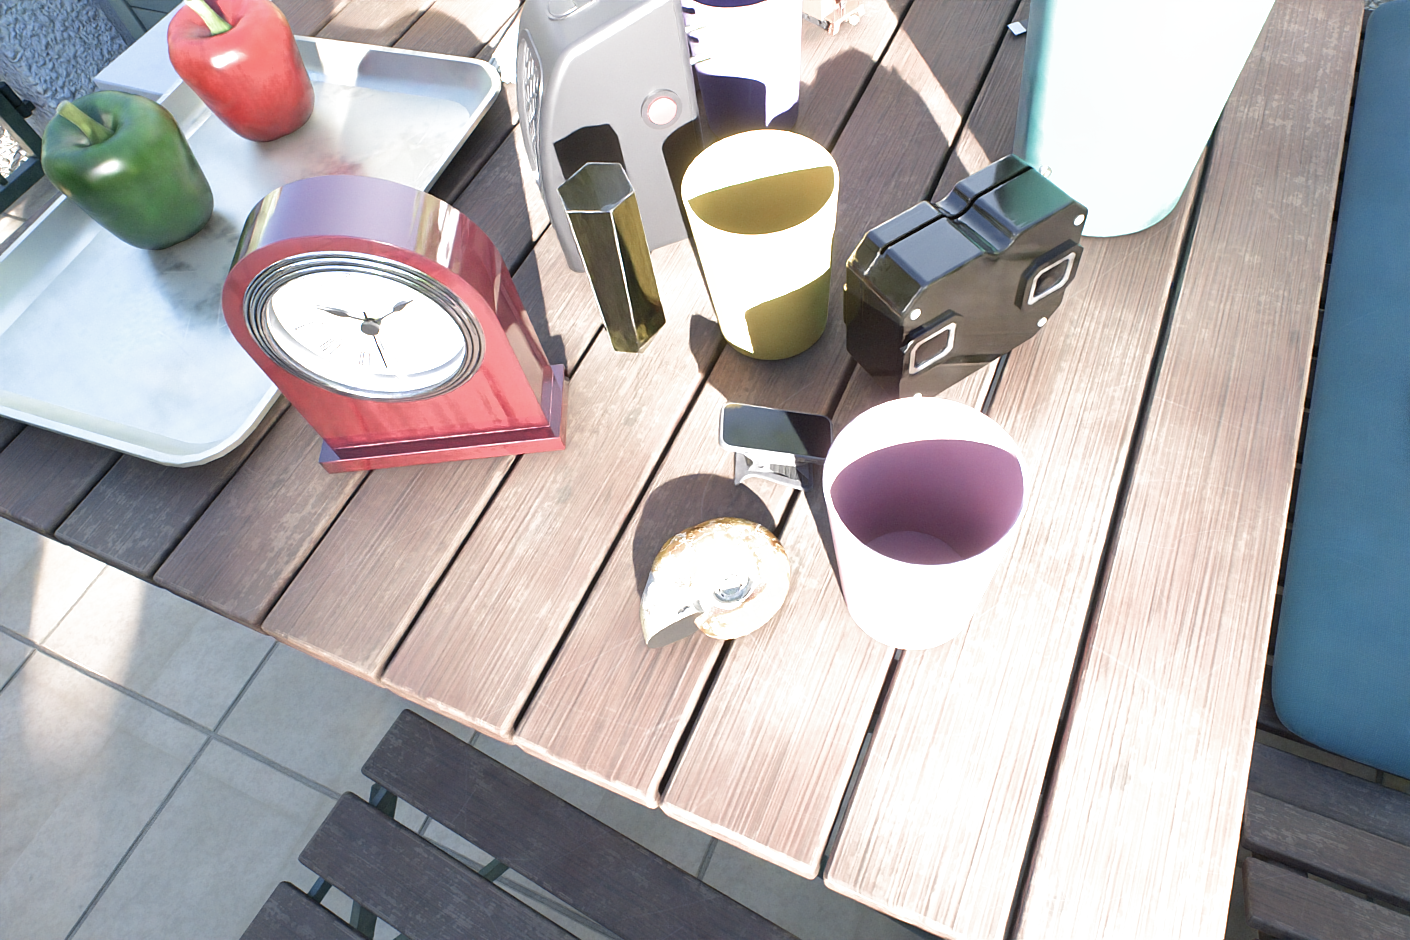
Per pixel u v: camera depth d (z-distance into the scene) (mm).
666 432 486
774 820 376
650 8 437
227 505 490
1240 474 438
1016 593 418
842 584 398
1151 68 426
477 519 474
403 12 732
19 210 1847
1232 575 411
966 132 587
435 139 638
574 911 1044
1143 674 392
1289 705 759
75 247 613
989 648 405
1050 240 428
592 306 540
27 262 595
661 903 609
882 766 383
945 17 654
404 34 722
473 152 629
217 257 595
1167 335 486
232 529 482
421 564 458
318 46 683
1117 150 470
